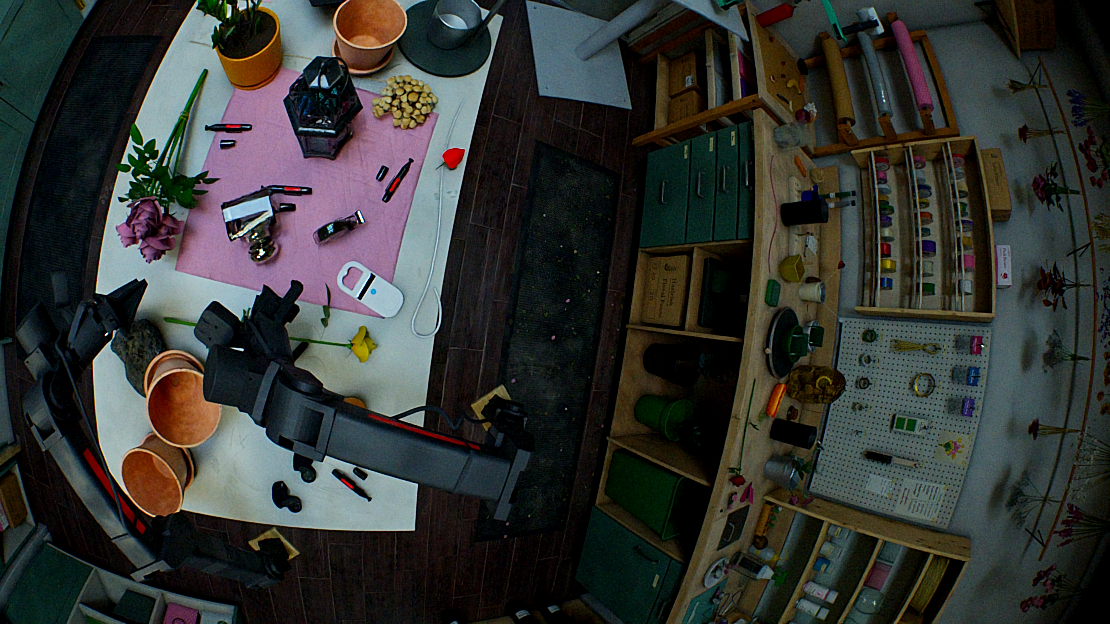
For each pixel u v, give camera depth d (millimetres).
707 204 1656
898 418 1131
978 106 799
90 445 207
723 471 1301
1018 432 595
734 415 1320
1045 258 554
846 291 1531
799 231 1460
